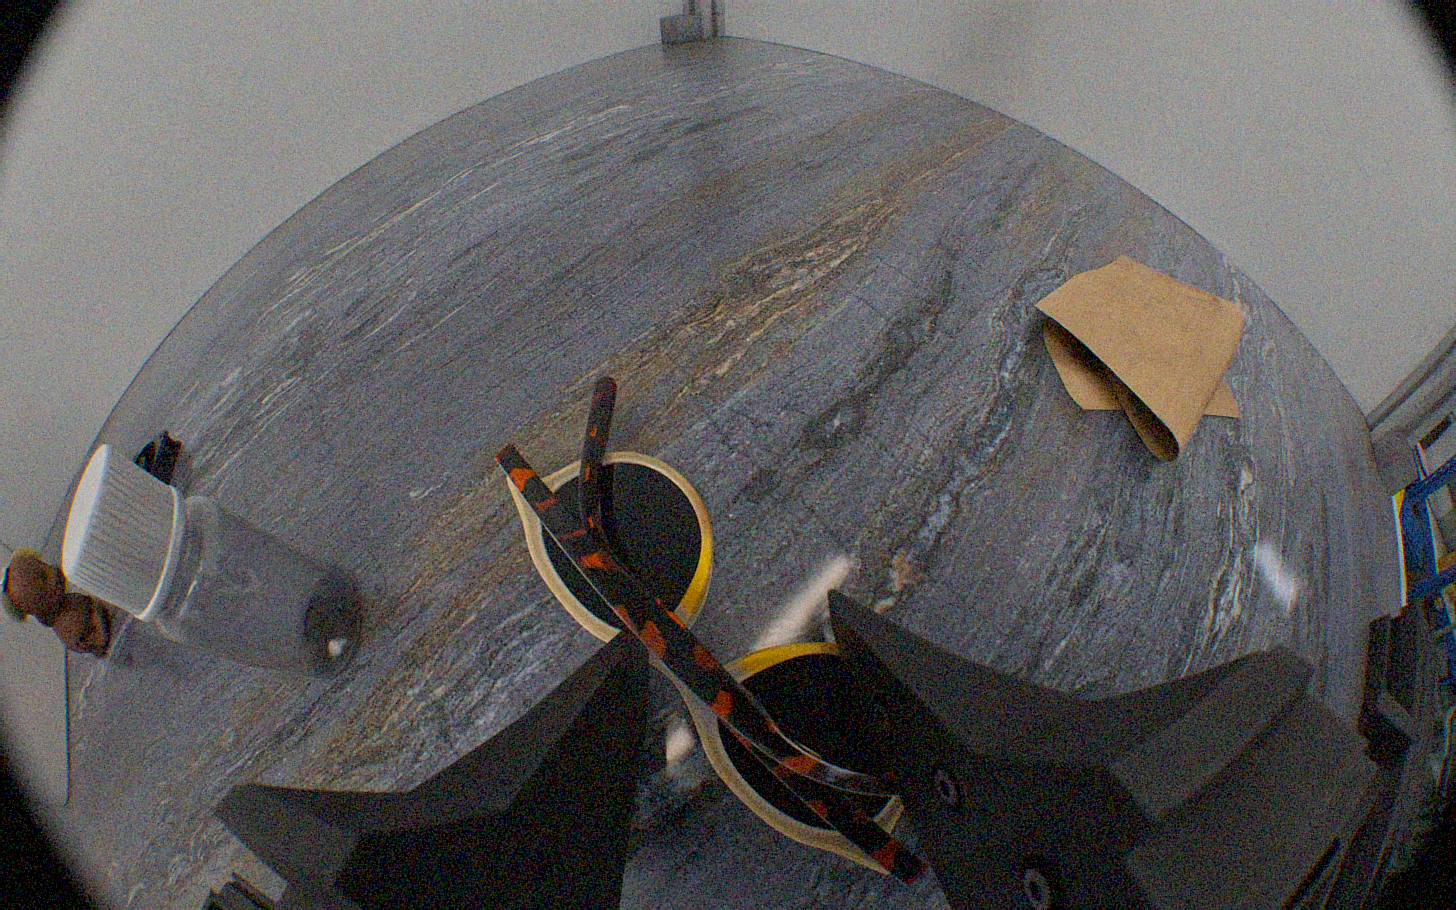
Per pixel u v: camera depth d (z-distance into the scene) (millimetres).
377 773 75
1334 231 110
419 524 115
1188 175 210
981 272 173
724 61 363
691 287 165
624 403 137
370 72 241
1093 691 86
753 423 133
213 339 179
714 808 79
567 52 375
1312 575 86
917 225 190
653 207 198
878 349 148
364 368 150
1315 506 103
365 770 74
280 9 126
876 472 124
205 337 182
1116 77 206
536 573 109
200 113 125
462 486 122
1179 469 120
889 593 106
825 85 314
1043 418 133
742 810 79
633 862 71
